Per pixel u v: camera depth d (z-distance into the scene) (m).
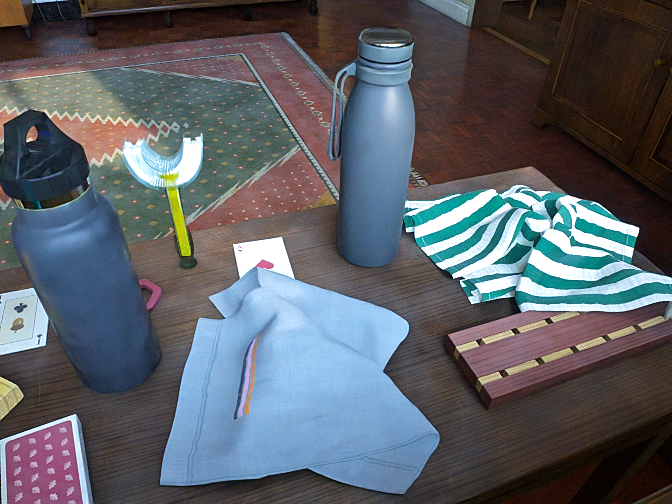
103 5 3.316
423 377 0.466
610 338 0.484
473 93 2.818
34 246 0.332
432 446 0.411
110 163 2.136
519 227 0.552
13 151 0.303
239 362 0.455
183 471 0.387
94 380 0.424
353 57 3.191
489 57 3.278
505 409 0.442
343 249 0.578
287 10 3.957
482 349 0.469
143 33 3.458
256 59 3.104
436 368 0.474
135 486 0.381
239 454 0.383
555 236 0.528
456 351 0.472
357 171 0.501
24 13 3.181
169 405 0.435
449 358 0.483
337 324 0.490
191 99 2.639
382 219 0.533
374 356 0.464
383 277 0.566
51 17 3.621
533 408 0.443
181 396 0.439
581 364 0.459
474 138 2.409
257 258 0.582
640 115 1.967
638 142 2.003
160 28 3.548
